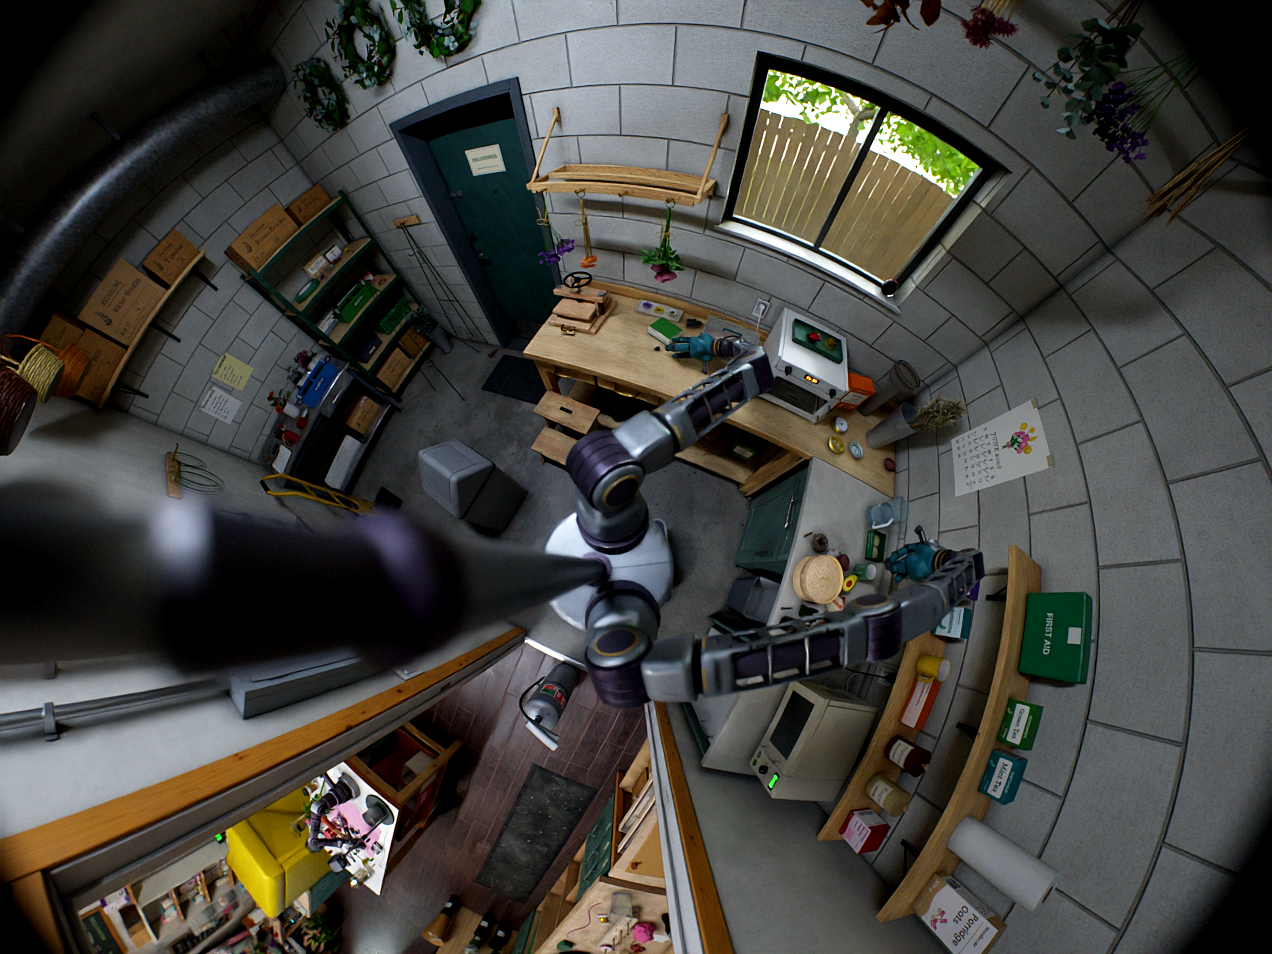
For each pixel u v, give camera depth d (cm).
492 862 117.5
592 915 54.1
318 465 196.0
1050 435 31.8
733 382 61.4
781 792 58.8
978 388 63.5
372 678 61.9
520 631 175.3
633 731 162.2
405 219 112.3
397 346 220.1
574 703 169.1
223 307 65.3
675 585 190.6
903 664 55.7
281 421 143.6
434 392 240.5
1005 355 48.5
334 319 149.3
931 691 45.6
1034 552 33.3
